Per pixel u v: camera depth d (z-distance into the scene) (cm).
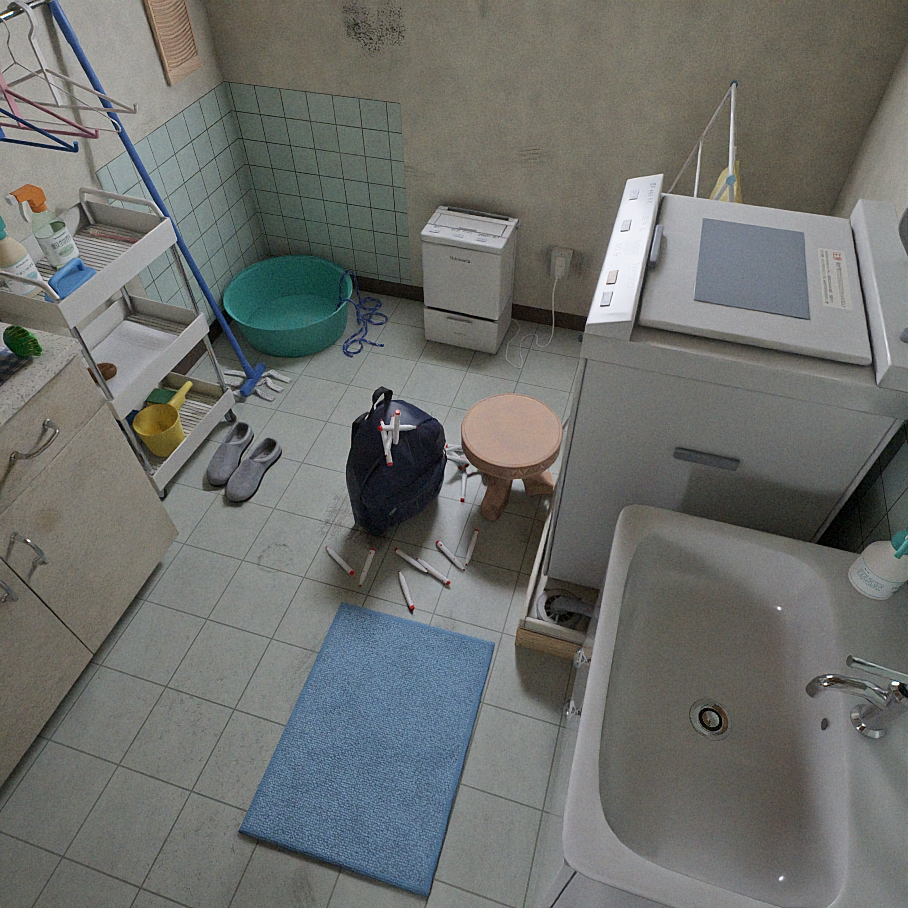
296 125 241.1
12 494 135.6
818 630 108.5
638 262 124.9
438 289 245.6
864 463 120.0
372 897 142.4
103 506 162.1
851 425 114.7
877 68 179.1
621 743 105.0
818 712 101.5
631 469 138.8
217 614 186.5
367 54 215.7
